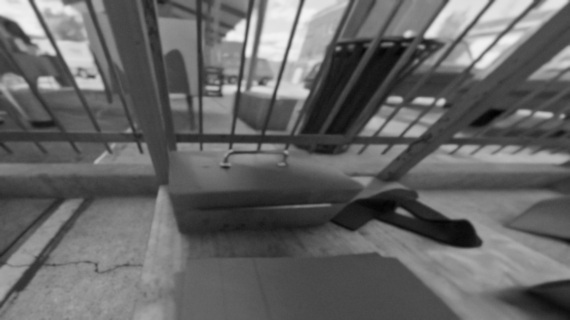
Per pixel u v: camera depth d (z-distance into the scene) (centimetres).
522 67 25.9
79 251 52.7
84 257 51.1
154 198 76.9
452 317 16.0
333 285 18.1
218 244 26.3
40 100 49.9
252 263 19.9
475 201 84.5
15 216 64.1
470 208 79.3
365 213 33.2
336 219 31.5
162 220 30.3
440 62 49.7
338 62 93.6
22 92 142.6
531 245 61.6
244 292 17.2
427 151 38.1
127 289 43.9
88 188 72.2
